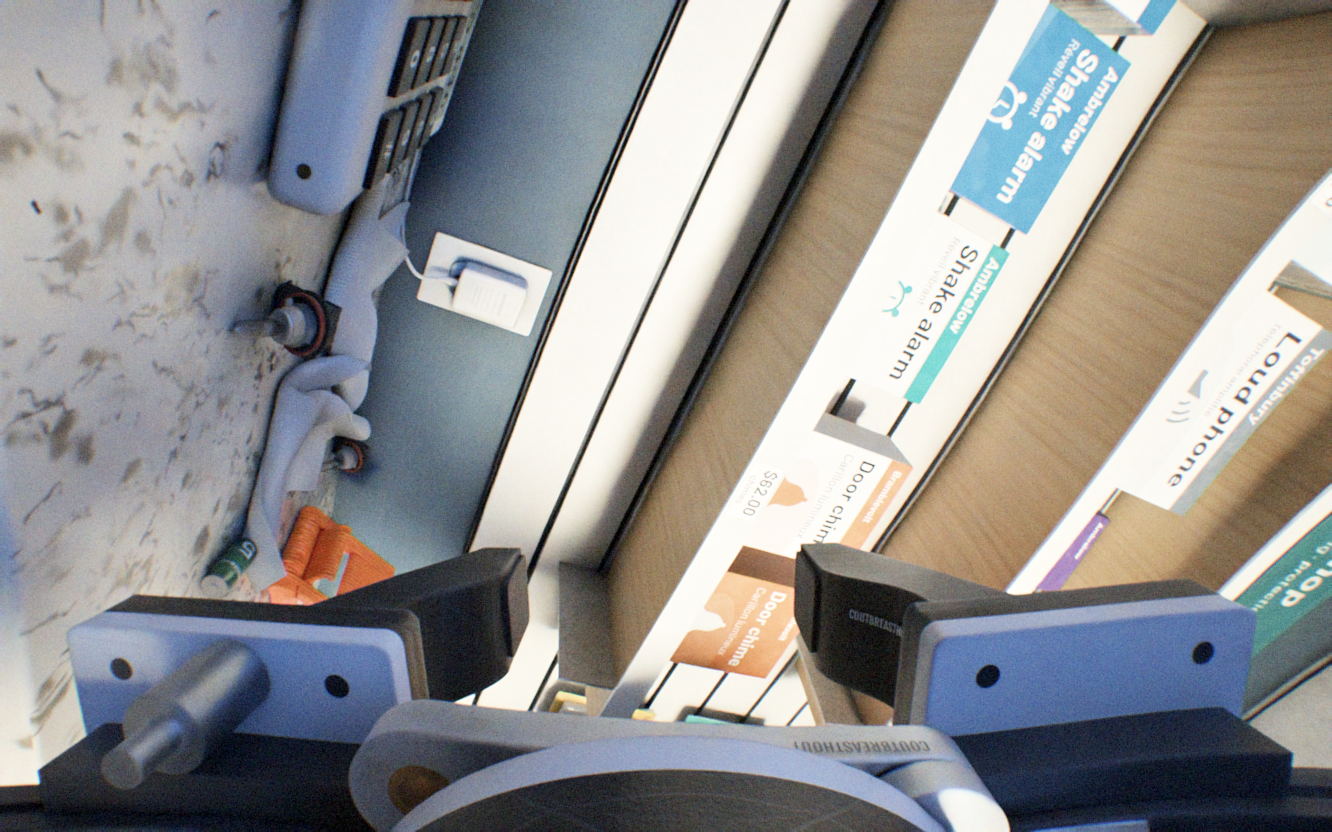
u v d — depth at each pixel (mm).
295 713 69
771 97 548
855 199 485
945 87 404
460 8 309
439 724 52
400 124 276
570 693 862
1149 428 513
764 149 571
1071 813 62
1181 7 531
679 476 662
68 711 196
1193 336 492
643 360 660
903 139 440
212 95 173
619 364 673
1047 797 62
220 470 294
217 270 222
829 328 438
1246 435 604
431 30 256
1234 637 68
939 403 721
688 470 644
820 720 812
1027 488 625
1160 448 597
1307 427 627
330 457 613
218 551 323
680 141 561
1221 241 487
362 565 555
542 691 891
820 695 751
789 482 602
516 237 612
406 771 51
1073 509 548
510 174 583
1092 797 62
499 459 713
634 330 657
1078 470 572
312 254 340
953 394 717
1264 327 541
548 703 903
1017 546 615
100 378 164
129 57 133
